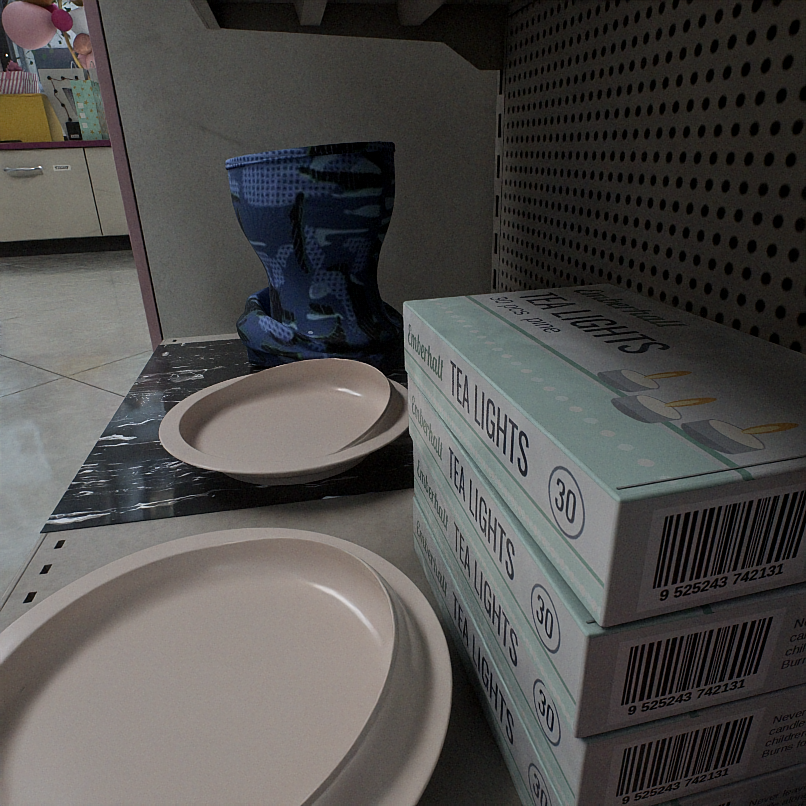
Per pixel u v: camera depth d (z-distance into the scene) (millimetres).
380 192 580
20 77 2575
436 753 206
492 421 200
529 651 185
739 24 358
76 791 215
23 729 238
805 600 159
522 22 666
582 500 146
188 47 804
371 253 616
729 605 154
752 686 169
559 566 164
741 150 367
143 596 304
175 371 670
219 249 913
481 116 908
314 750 227
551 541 167
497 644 226
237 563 321
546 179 646
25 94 2572
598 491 138
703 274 413
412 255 971
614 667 152
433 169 925
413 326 288
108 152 2506
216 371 666
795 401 176
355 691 252
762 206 355
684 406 175
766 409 171
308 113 863
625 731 164
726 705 170
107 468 466
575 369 205
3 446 893
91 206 2573
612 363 210
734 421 164
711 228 400
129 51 794
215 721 240
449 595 290
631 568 139
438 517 297
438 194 941
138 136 834
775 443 152
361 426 489
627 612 145
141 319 1560
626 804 177
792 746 186
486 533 215
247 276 936
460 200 951
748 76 355
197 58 811
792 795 197
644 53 453
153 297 922
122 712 245
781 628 161
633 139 479
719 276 397
